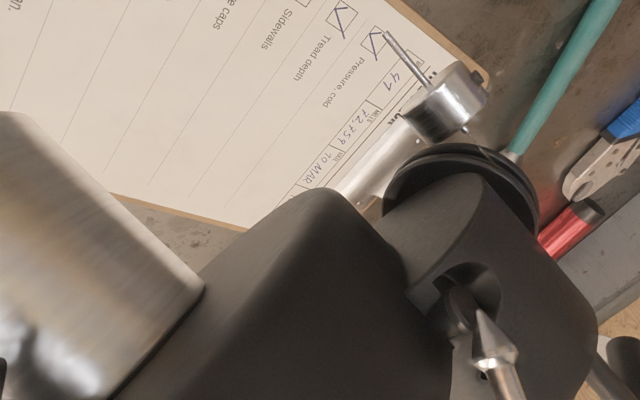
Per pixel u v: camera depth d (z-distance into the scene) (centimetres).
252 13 27.4
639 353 9.7
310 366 5.0
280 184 38.1
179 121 31.1
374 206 44.6
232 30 27.8
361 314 5.8
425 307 7.0
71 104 28.0
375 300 6.2
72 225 7.0
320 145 36.3
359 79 33.0
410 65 9.4
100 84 27.7
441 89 8.8
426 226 8.4
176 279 8.0
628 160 49.1
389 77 33.7
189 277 8.4
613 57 39.9
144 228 8.5
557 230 54.9
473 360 6.4
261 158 35.5
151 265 7.7
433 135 9.3
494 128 41.8
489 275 7.3
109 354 6.6
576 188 50.3
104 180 32.6
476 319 6.6
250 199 38.3
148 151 32.0
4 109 26.9
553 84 37.8
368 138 37.4
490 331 6.4
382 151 37.9
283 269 5.6
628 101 44.9
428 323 7.0
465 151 10.2
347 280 6.0
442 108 8.9
